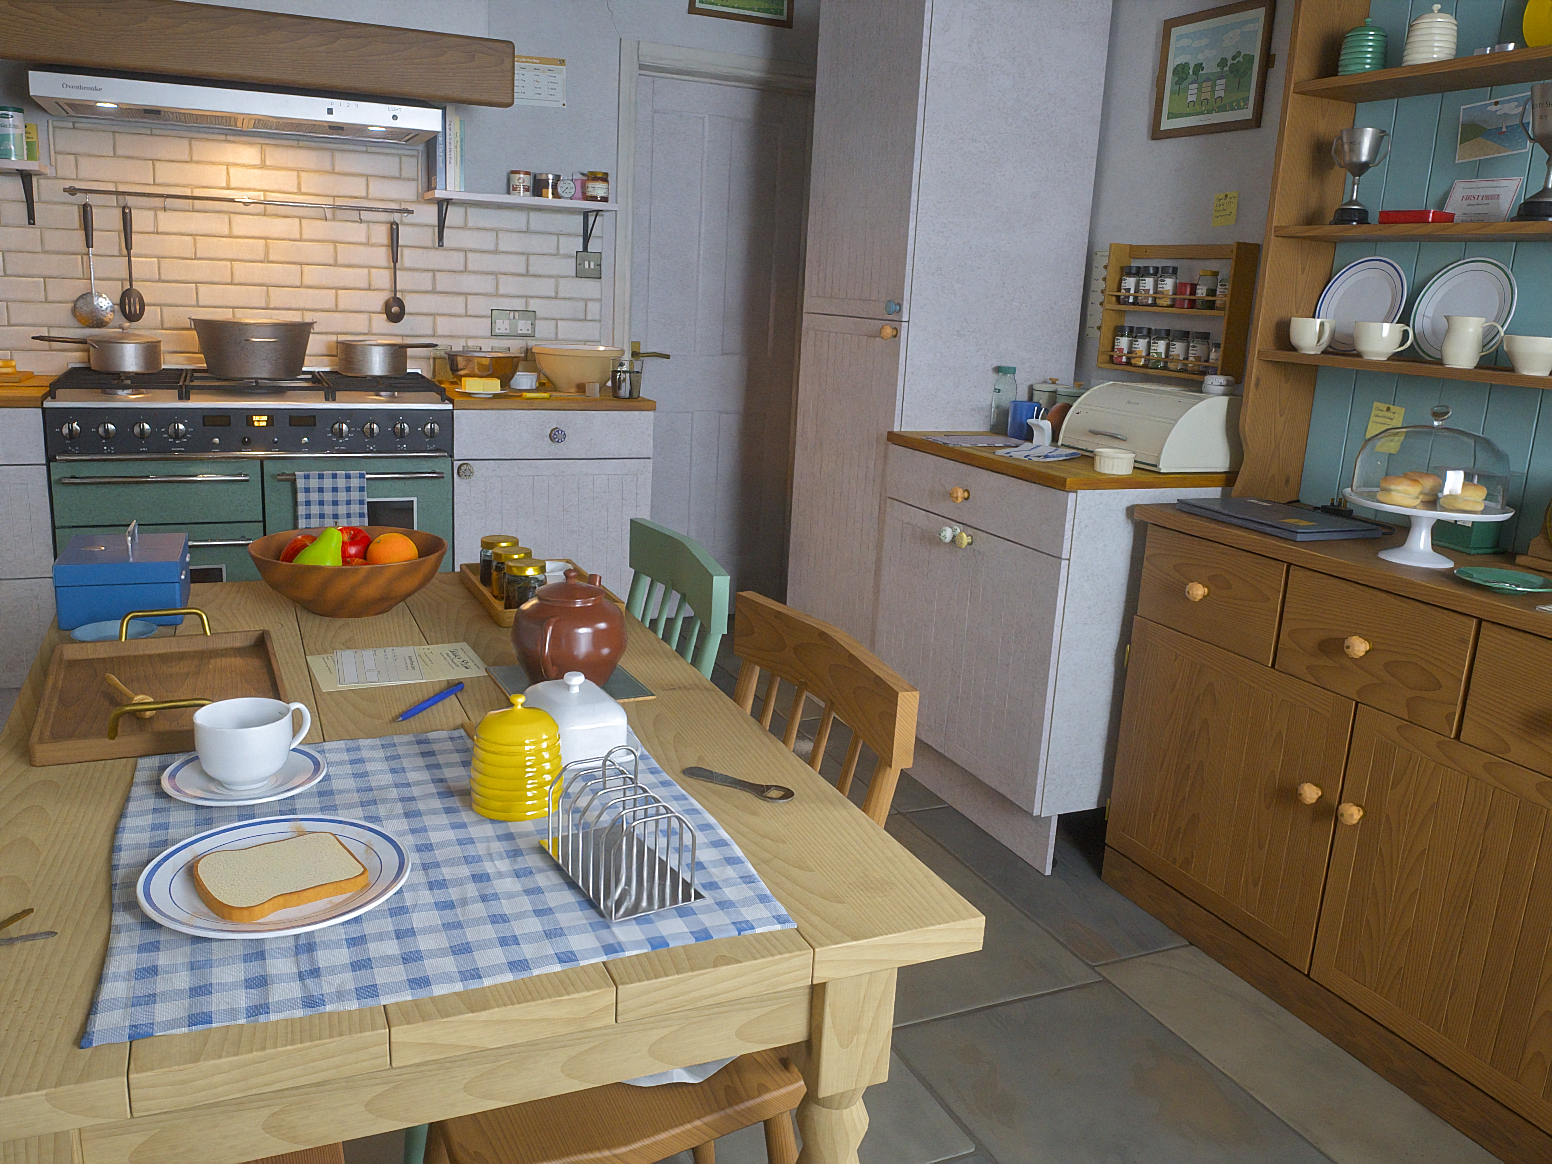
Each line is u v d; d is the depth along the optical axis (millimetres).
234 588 1891
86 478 2989
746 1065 1298
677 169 4273
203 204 3544
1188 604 2435
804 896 1030
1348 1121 1949
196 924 897
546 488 3571
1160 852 2543
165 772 1152
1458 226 2106
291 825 1068
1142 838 2593
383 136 3571
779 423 4648
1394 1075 2043
